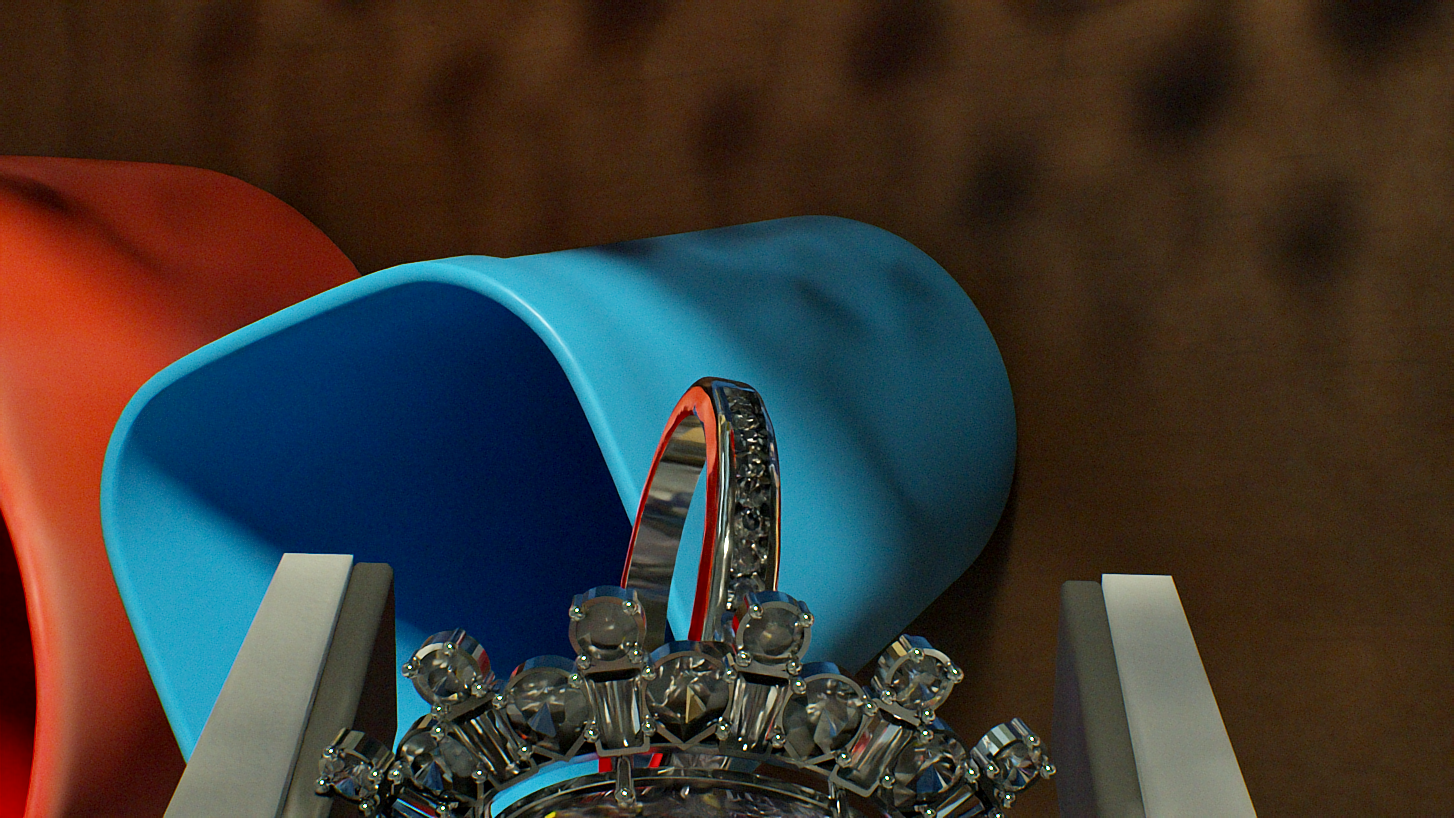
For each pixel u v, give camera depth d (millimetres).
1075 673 150
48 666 347
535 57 415
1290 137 369
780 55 398
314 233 431
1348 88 364
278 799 136
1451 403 366
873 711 134
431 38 422
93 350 365
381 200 431
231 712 143
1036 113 383
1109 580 158
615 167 413
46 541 346
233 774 138
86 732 353
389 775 135
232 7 436
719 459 141
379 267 434
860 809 415
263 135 438
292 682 146
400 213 430
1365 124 364
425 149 426
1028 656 399
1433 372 366
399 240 431
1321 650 380
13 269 364
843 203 398
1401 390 369
